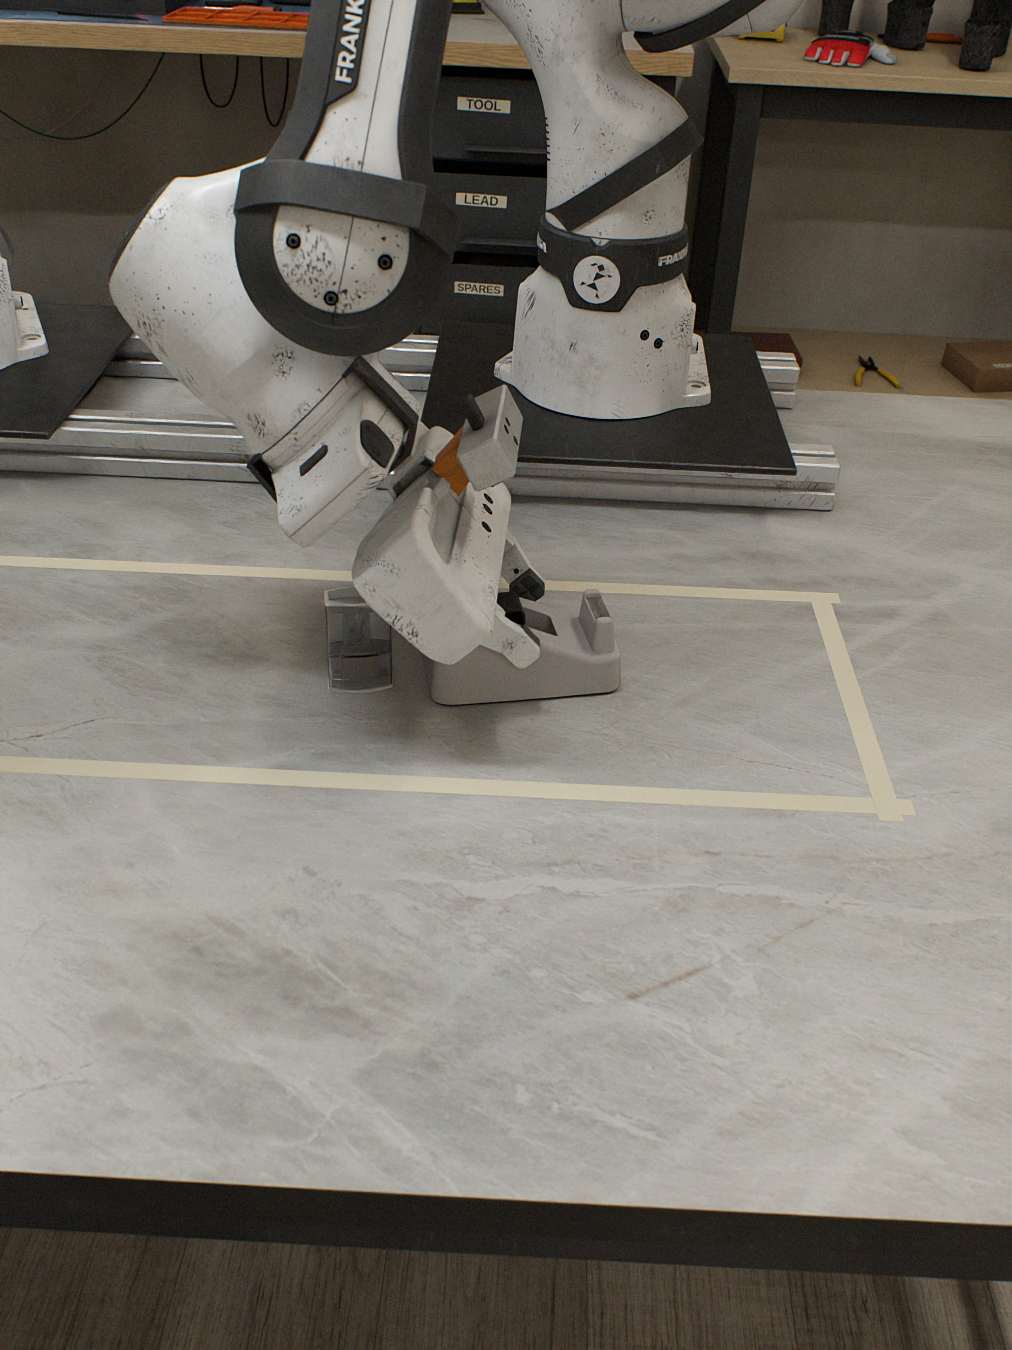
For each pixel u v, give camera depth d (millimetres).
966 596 933
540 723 787
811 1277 1297
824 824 719
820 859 695
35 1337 1218
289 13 2109
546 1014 600
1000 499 1067
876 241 2836
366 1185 523
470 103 2092
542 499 1036
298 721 780
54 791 718
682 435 1036
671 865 687
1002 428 1190
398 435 714
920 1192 530
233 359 689
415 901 658
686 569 951
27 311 1193
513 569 839
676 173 980
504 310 2280
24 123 2786
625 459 994
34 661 822
